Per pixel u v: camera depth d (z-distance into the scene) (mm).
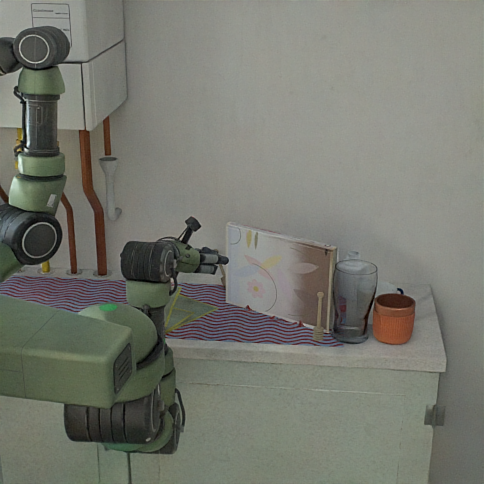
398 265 2022
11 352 1080
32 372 1085
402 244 2001
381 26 1816
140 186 2010
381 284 1866
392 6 1798
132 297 1534
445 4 1786
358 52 1842
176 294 1962
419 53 1830
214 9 1837
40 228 1514
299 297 1805
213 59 1878
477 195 1937
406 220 1977
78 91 1627
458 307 2048
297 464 1829
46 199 1517
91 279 2043
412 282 2035
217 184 1989
